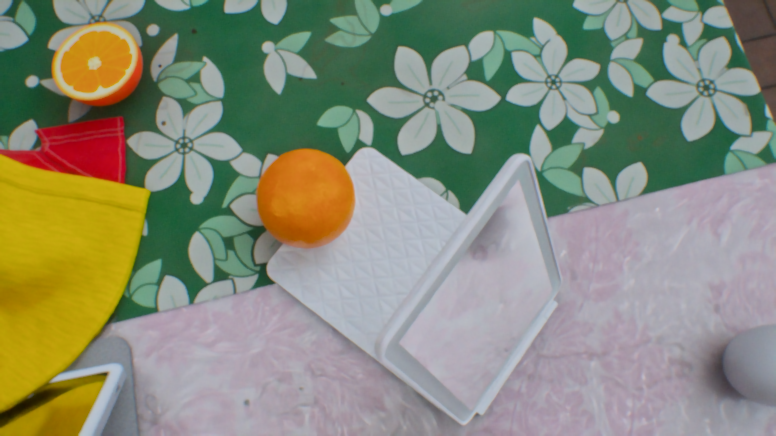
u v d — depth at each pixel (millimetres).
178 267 540
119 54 544
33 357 506
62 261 512
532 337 523
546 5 606
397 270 537
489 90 584
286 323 531
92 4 601
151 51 589
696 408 518
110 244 535
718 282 544
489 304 424
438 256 348
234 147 567
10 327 517
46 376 490
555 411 516
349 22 599
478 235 362
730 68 592
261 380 520
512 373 523
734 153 571
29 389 480
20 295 504
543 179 563
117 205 544
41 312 519
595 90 585
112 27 554
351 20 599
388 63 590
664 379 524
